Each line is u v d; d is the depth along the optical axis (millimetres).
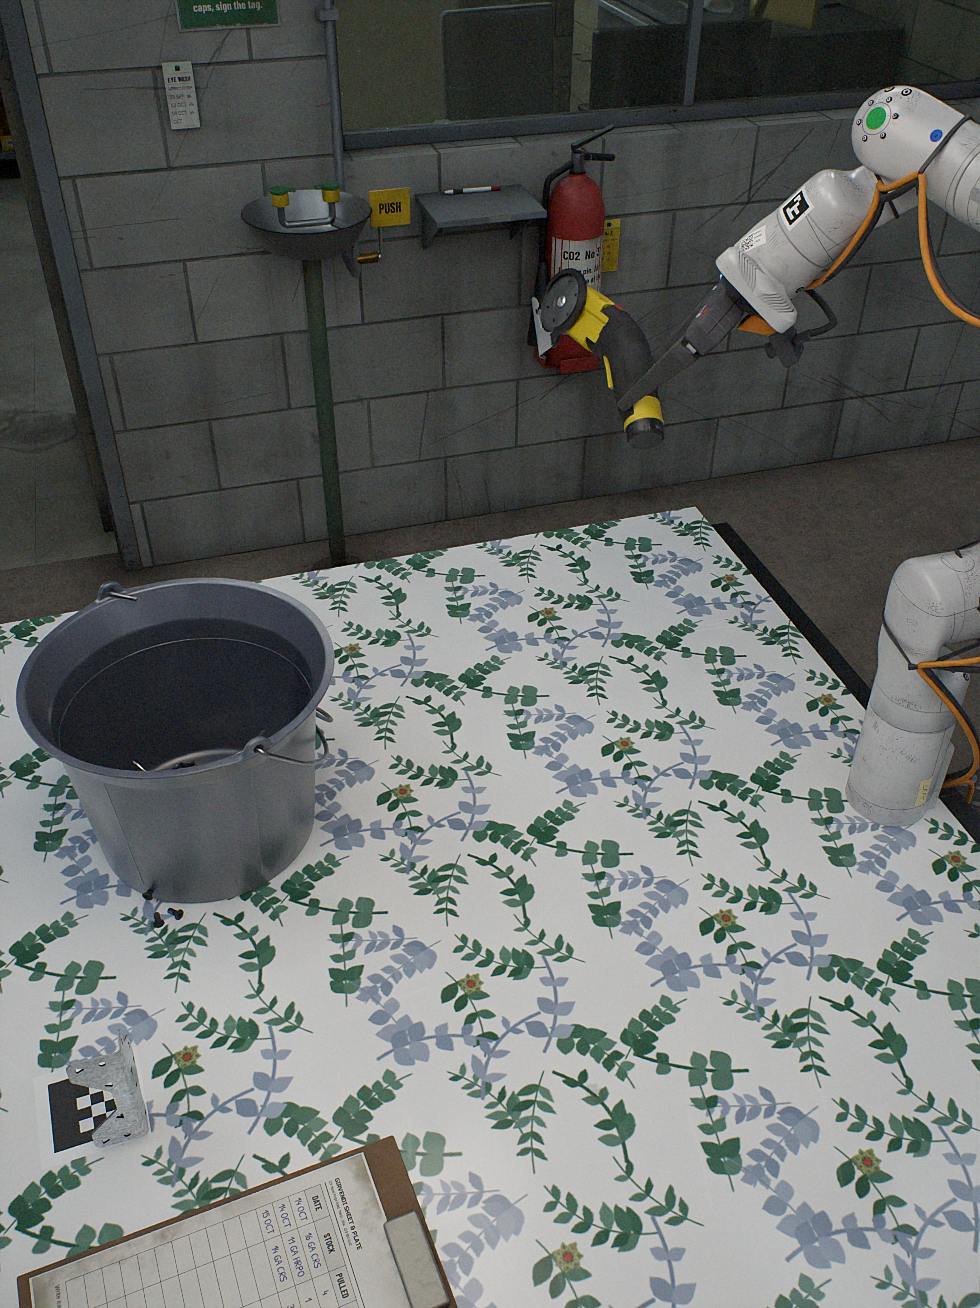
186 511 3129
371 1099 1083
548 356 3022
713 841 1327
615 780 1401
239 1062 1112
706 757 1432
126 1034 1135
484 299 3007
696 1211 1004
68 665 1255
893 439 3675
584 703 1507
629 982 1182
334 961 1201
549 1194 1015
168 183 2627
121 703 1338
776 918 1244
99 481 3219
